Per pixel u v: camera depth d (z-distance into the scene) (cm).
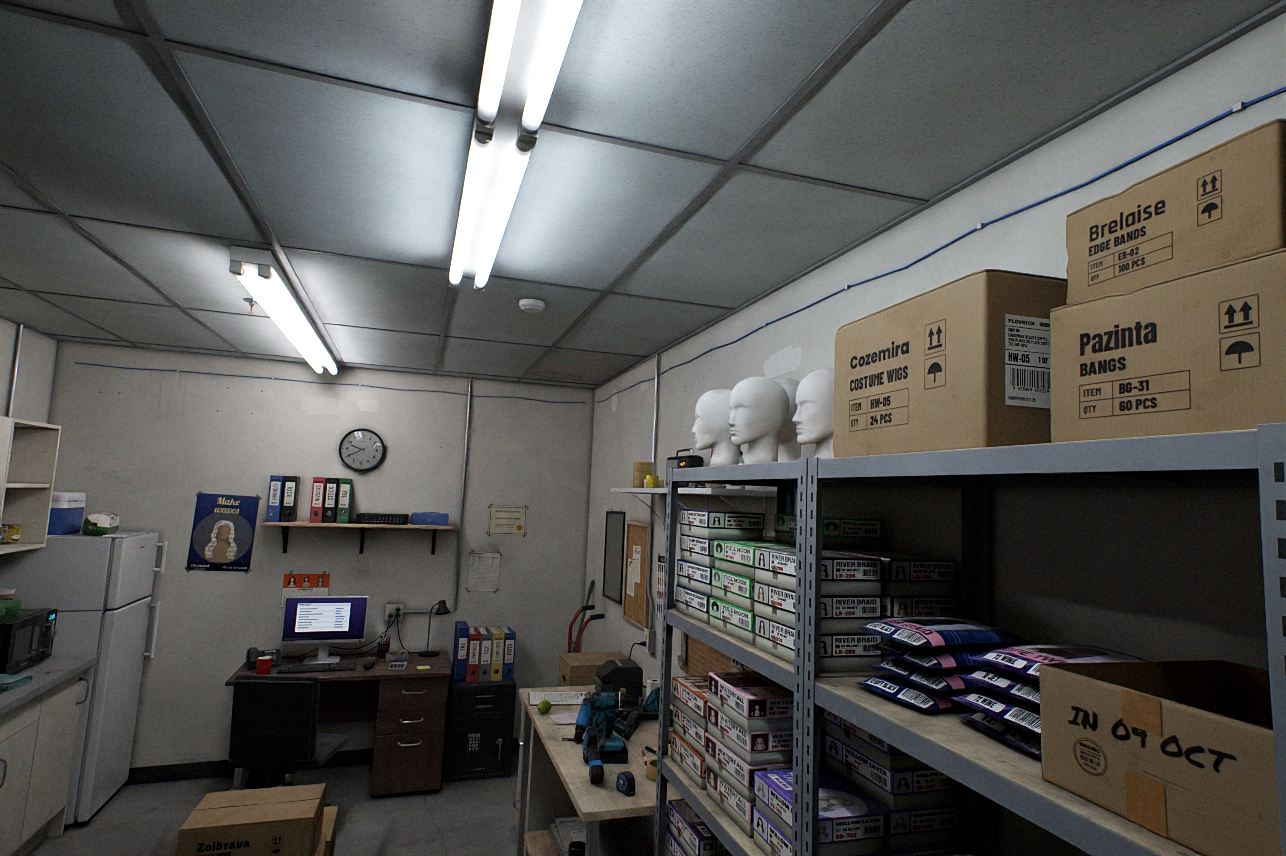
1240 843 79.5
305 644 486.5
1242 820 79.4
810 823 148.7
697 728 217.2
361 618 477.8
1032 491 158.5
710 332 341.9
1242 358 87.1
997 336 116.7
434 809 427.4
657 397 411.6
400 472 513.3
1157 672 110.7
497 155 169.0
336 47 139.2
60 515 415.0
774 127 160.6
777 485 258.2
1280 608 72.8
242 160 191.0
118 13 134.3
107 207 227.8
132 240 259.4
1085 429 104.7
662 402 402.5
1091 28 124.9
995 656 122.1
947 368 124.0
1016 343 117.4
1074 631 146.7
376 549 504.5
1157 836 87.2
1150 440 86.2
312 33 135.3
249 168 195.5
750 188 191.7
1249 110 123.5
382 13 128.2
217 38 139.4
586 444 557.1
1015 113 151.2
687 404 364.5
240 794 292.4
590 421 559.5
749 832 182.5
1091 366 104.6
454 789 456.2
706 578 218.2
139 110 167.1
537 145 173.8
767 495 264.1
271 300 314.0
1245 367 86.7
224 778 463.7
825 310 244.8
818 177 183.7
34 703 345.4
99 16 135.6
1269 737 77.5
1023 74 137.9
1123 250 104.5
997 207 174.3
